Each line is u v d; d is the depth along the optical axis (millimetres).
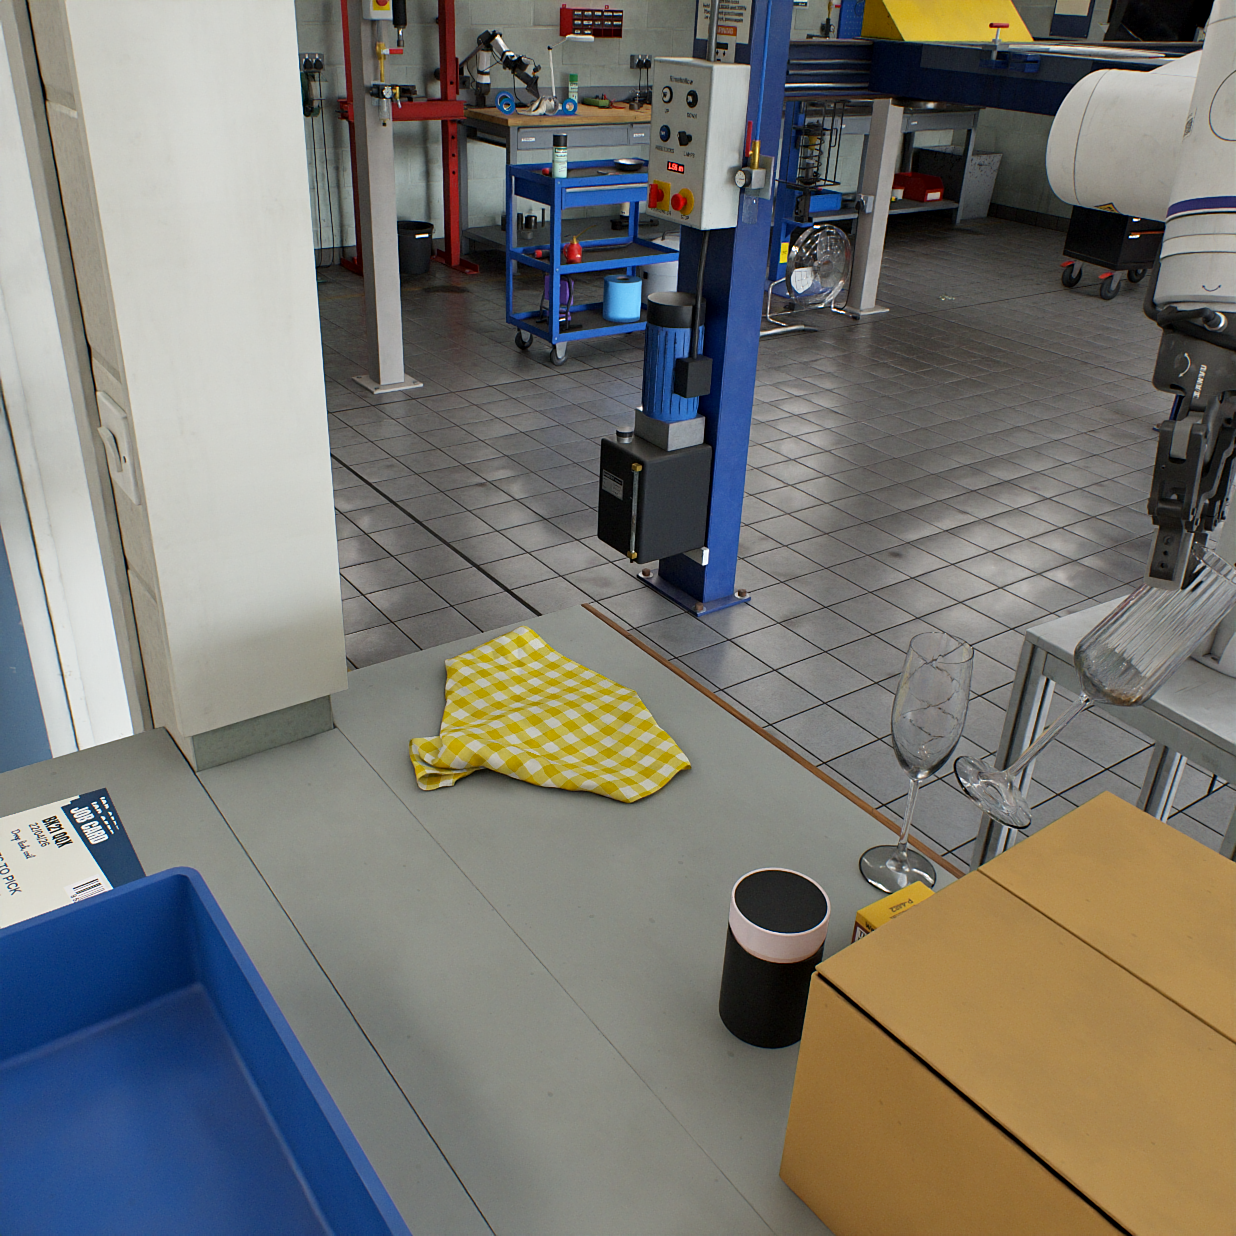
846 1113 744
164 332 991
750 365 3304
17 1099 853
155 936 910
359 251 7151
